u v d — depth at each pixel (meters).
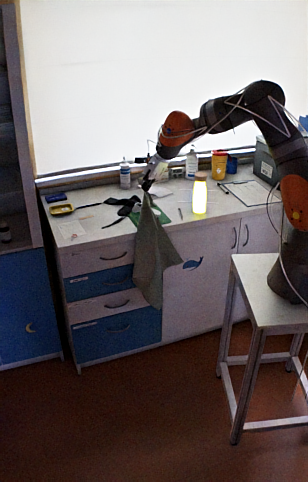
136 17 1.926
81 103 2.054
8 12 1.351
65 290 1.904
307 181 1.343
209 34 2.105
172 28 2.019
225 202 2.123
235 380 2.189
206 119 1.500
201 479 1.688
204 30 2.083
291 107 2.534
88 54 1.940
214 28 2.096
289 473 1.682
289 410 1.994
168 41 2.049
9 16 1.360
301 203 1.340
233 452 1.803
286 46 2.302
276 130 1.351
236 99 1.466
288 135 1.339
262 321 1.439
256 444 1.833
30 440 1.860
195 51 2.129
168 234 1.965
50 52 1.867
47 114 2.017
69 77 1.963
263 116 1.338
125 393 2.127
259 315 1.468
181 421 1.969
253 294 1.574
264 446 1.820
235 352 2.372
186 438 1.882
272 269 1.620
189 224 1.954
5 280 1.906
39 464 1.748
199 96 2.273
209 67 2.204
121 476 1.708
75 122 2.091
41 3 1.732
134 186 2.306
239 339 2.464
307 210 1.334
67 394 2.116
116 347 2.211
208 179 2.390
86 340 2.106
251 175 2.449
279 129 1.326
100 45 1.938
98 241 1.815
